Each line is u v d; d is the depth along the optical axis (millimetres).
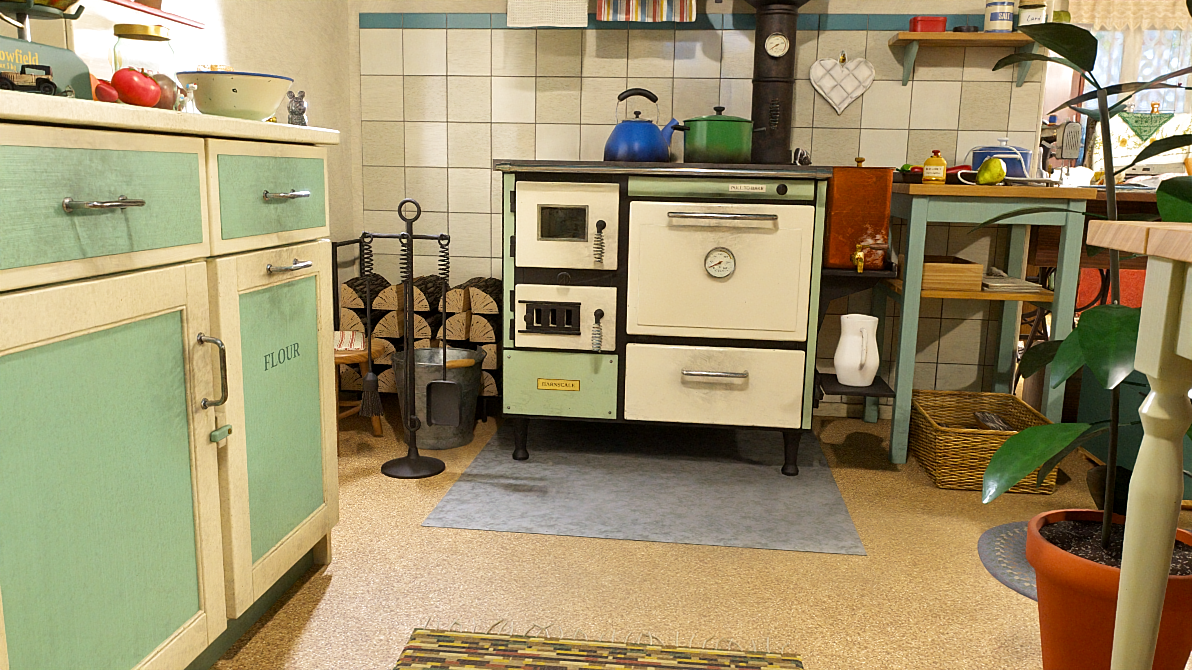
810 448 2651
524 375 2410
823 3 2810
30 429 960
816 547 1942
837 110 2838
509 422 2856
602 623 1598
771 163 2641
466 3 2936
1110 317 1239
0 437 918
